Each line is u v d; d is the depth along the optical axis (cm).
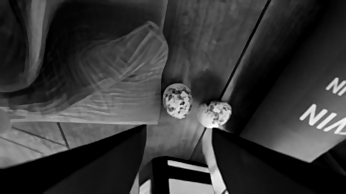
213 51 13.6
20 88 8.2
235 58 14.1
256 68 15.0
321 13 11.0
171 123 19.4
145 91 15.6
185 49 13.3
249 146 6.1
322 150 12.8
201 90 16.3
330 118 10.8
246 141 6.8
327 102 10.5
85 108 16.6
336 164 170.1
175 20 11.8
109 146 5.7
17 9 9.9
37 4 7.1
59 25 10.9
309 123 11.7
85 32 11.3
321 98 10.6
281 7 11.7
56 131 19.1
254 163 5.3
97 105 16.5
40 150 21.4
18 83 8.2
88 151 5.2
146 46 10.6
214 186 33.8
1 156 21.8
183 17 11.7
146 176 23.8
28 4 9.6
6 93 8.5
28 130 18.7
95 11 10.7
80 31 11.3
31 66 8.6
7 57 8.1
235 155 6.5
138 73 14.0
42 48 7.5
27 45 9.4
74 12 10.6
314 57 10.6
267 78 15.8
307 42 11.3
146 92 15.7
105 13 10.7
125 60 10.5
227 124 20.3
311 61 10.8
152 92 15.8
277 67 15.1
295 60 12.1
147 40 10.4
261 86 16.5
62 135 19.8
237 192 6.4
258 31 12.7
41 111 10.0
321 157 191.8
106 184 5.3
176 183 21.8
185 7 11.2
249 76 15.5
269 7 11.6
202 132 21.1
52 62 11.0
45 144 20.7
